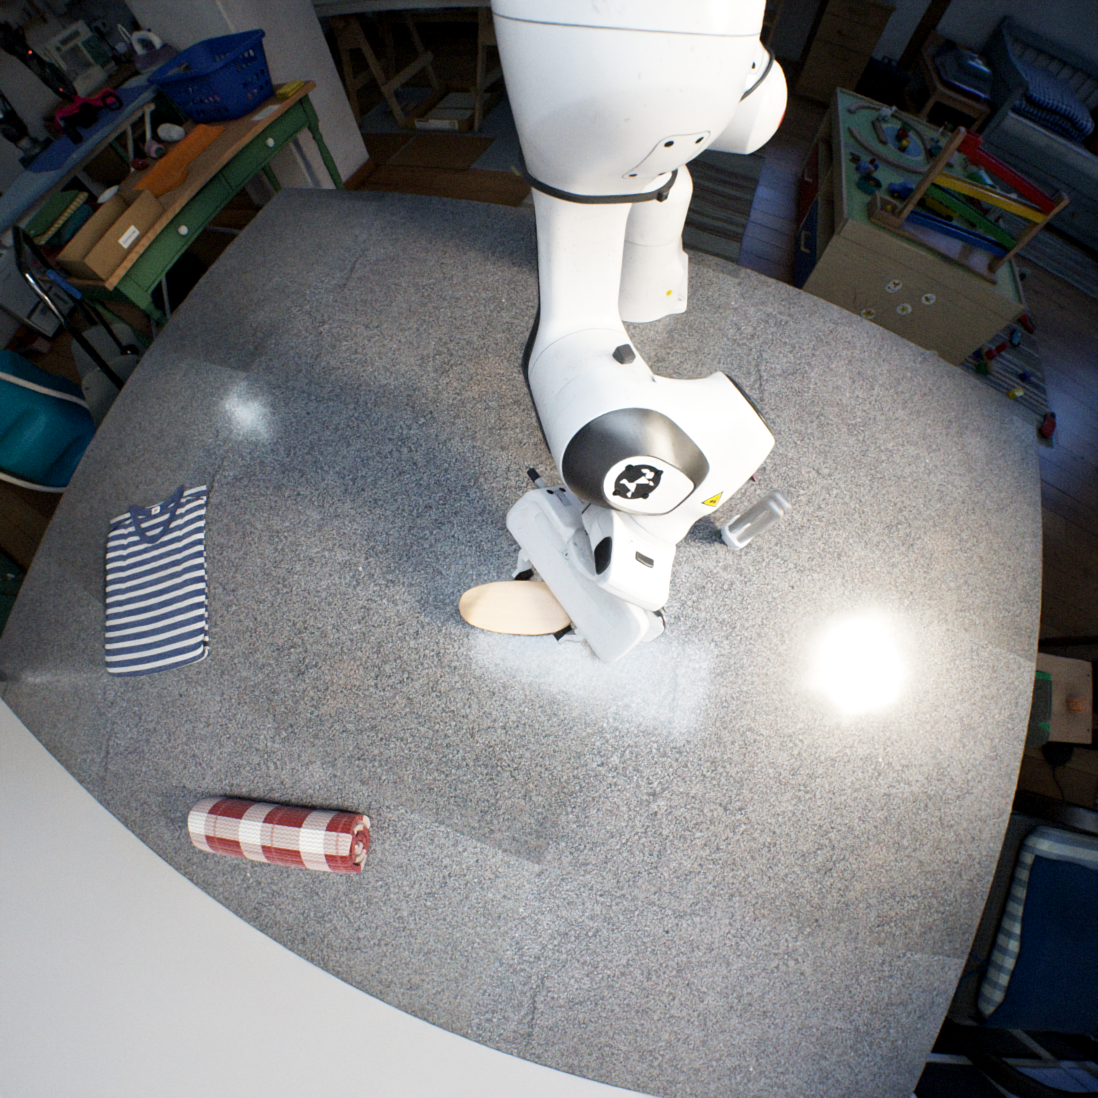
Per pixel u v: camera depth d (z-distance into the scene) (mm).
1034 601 504
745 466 307
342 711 496
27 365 1153
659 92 108
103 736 480
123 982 258
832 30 1695
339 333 643
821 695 488
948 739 462
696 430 278
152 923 337
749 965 400
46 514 1459
